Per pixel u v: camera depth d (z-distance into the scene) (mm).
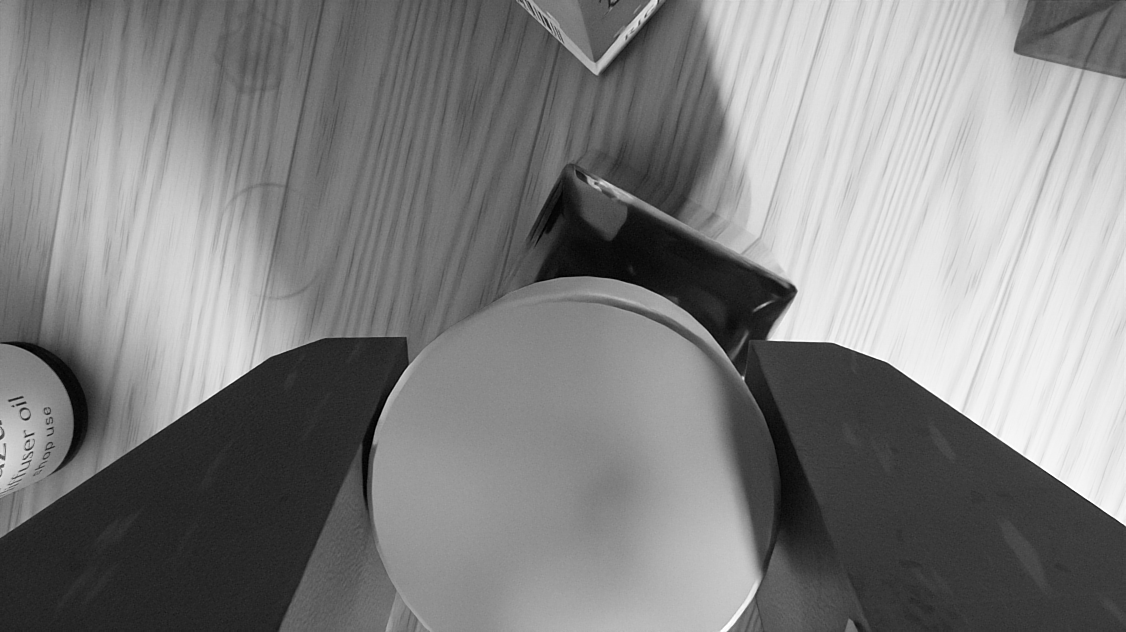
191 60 253
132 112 257
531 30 242
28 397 246
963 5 230
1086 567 61
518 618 77
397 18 245
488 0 242
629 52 240
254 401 83
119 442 274
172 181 259
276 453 74
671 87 241
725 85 239
